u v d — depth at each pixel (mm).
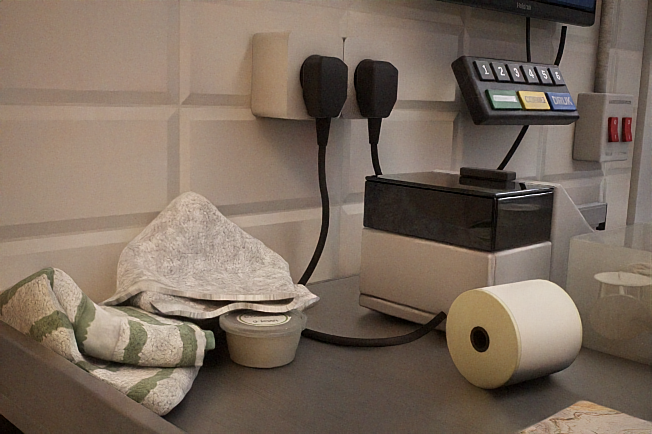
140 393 425
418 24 840
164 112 631
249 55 684
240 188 698
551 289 511
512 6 875
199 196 619
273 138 717
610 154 1111
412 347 577
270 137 715
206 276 621
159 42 619
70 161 580
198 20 642
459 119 917
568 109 938
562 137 1096
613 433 434
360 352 561
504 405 473
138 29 604
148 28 610
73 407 388
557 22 1043
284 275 647
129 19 597
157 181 636
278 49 659
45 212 572
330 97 659
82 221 594
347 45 699
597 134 1090
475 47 920
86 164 589
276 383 496
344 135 783
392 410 459
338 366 531
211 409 452
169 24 623
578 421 448
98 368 428
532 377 497
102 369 430
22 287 448
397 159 847
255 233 718
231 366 524
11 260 559
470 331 504
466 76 833
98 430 370
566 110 938
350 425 436
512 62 900
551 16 939
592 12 1005
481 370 498
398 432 429
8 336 450
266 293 557
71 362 423
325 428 431
